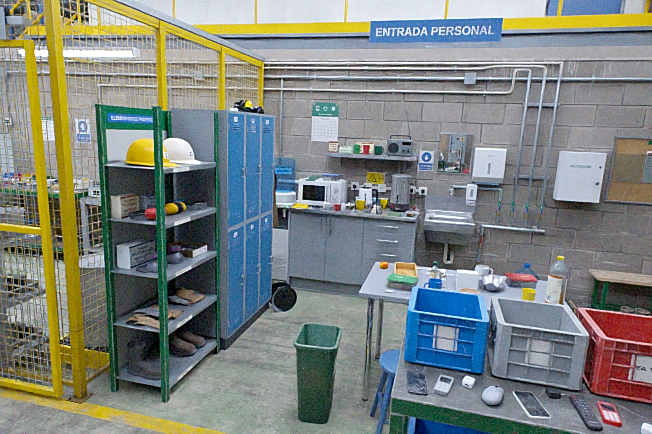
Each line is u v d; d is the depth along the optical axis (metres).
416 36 4.611
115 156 2.713
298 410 2.651
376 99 4.760
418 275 3.076
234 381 3.036
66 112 2.474
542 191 4.450
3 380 2.836
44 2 2.342
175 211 2.847
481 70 4.450
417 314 1.722
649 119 4.170
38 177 2.477
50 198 6.107
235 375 3.109
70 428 2.524
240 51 4.428
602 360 1.579
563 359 1.625
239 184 3.371
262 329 3.831
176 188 3.298
